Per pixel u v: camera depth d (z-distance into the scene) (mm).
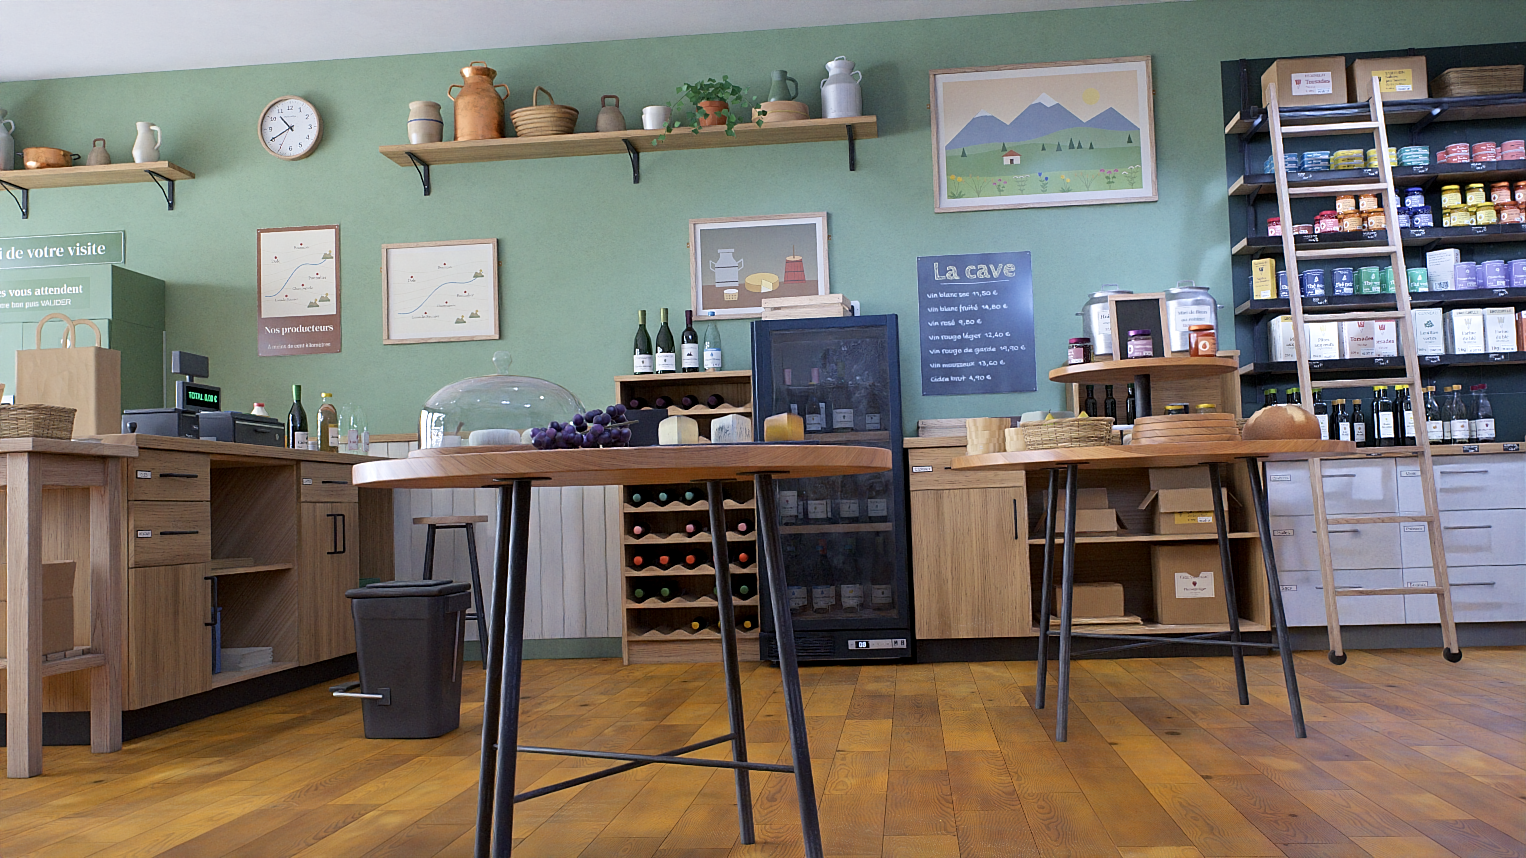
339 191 6446
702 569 5841
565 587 6216
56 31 6009
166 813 3082
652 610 6169
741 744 2608
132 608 4128
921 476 5536
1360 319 5348
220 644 5278
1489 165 5641
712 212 6256
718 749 3680
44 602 3781
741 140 6160
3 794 3375
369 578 6186
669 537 5863
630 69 6334
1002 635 5467
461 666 4227
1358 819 2654
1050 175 6100
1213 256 6015
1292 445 3444
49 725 4134
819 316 5728
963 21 6187
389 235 6408
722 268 6228
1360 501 5509
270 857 2638
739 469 2061
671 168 6288
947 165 6150
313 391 6403
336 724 4379
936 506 5523
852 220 6188
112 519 4013
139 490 4178
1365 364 5647
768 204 6232
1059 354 6060
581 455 1922
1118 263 6056
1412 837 2502
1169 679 4800
